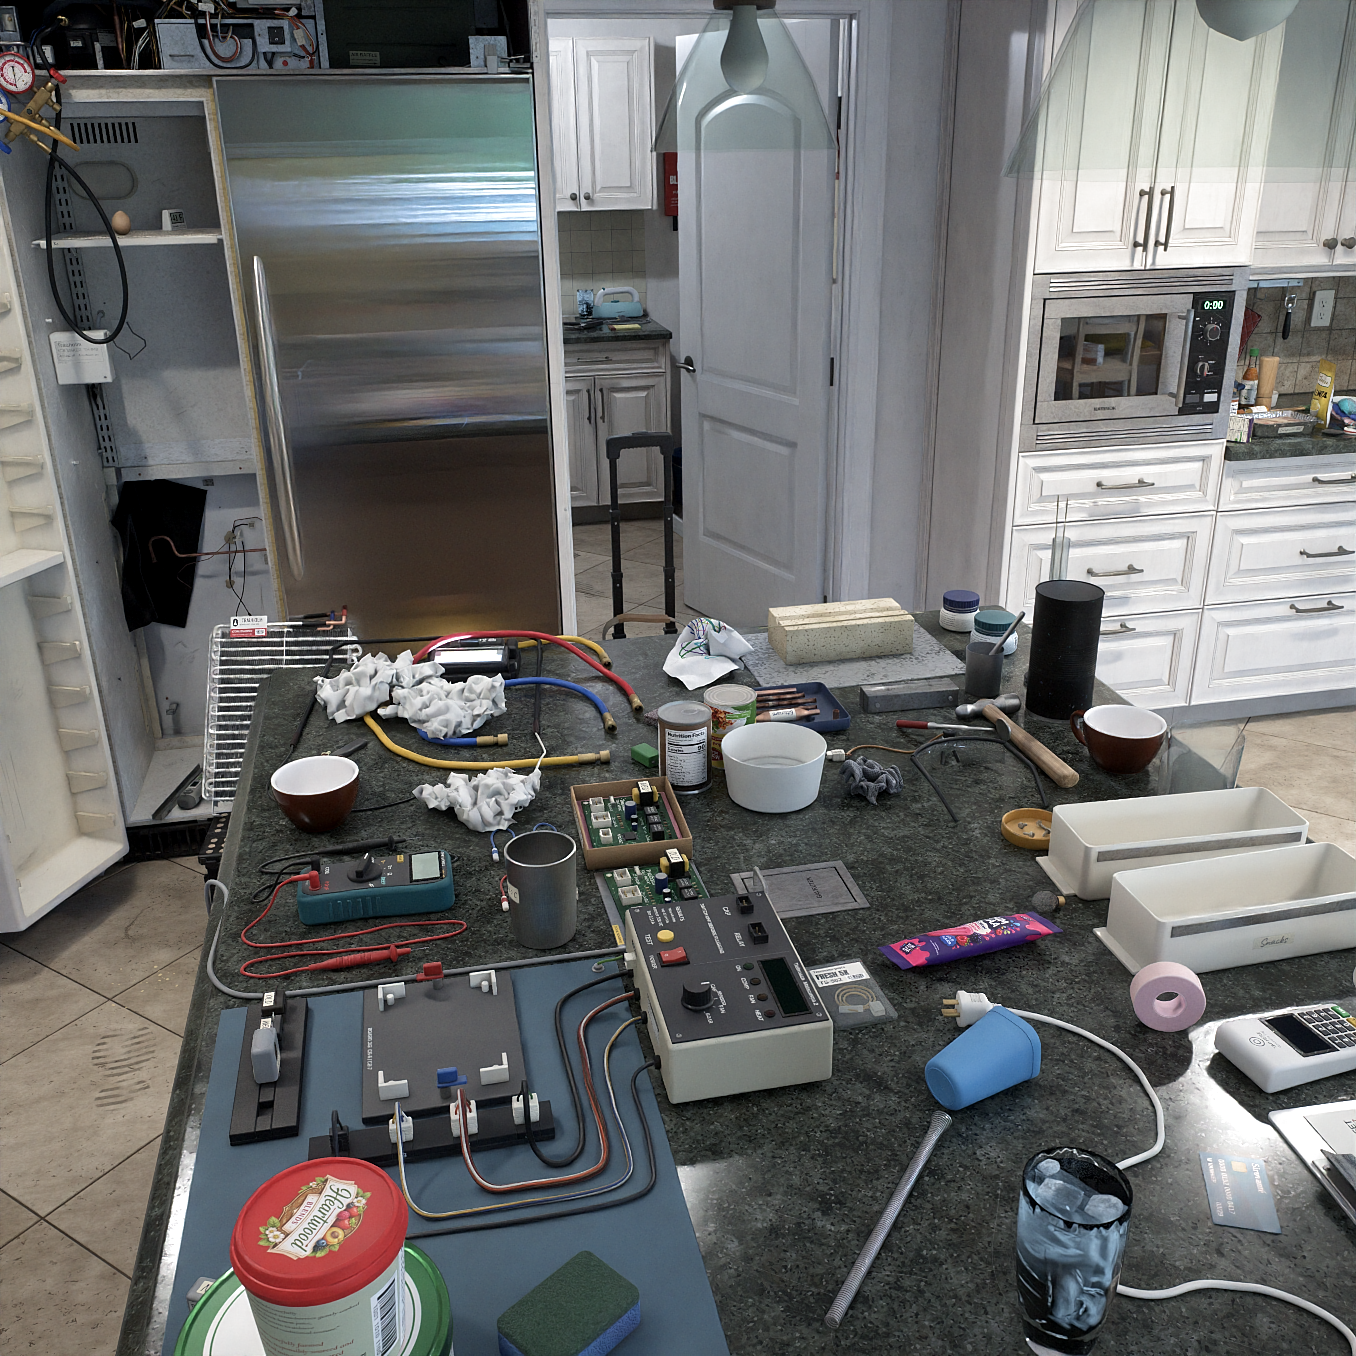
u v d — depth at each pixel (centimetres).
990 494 374.4
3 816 296.4
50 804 310.1
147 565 367.8
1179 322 354.8
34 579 296.1
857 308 397.5
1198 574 386.4
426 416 312.8
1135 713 190.4
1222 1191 112.9
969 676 211.1
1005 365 358.8
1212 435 370.1
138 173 325.6
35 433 281.5
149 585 369.7
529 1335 96.3
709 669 218.5
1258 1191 112.9
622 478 624.2
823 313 409.2
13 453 284.8
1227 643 397.5
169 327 340.1
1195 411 365.7
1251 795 165.7
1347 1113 121.0
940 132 384.1
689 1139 119.8
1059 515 369.4
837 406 414.8
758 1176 115.5
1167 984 130.8
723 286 453.5
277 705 212.1
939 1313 101.9
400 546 323.1
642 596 534.9
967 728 190.2
